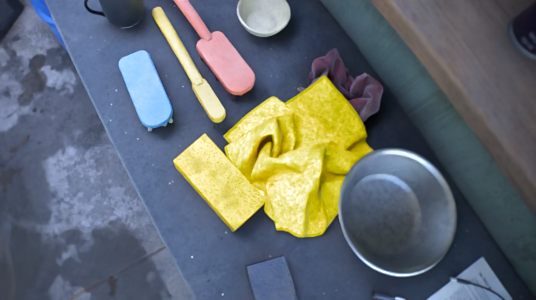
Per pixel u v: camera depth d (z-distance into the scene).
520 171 0.271
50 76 1.639
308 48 0.708
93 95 0.687
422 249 0.559
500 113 0.282
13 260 1.399
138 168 0.644
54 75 1.640
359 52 0.704
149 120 0.624
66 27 0.734
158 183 0.636
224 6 0.740
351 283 0.578
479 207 0.595
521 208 0.512
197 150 0.600
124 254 1.404
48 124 1.569
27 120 1.577
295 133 0.632
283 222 0.598
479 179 0.568
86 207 1.461
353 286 0.577
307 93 0.640
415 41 0.313
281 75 0.692
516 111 0.283
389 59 0.643
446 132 0.593
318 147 0.599
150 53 0.711
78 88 1.617
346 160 0.613
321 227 0.603
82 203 1.466
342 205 0.555
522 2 0.315
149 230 1.430
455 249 0.588
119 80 0.695
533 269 0.543
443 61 0.298
